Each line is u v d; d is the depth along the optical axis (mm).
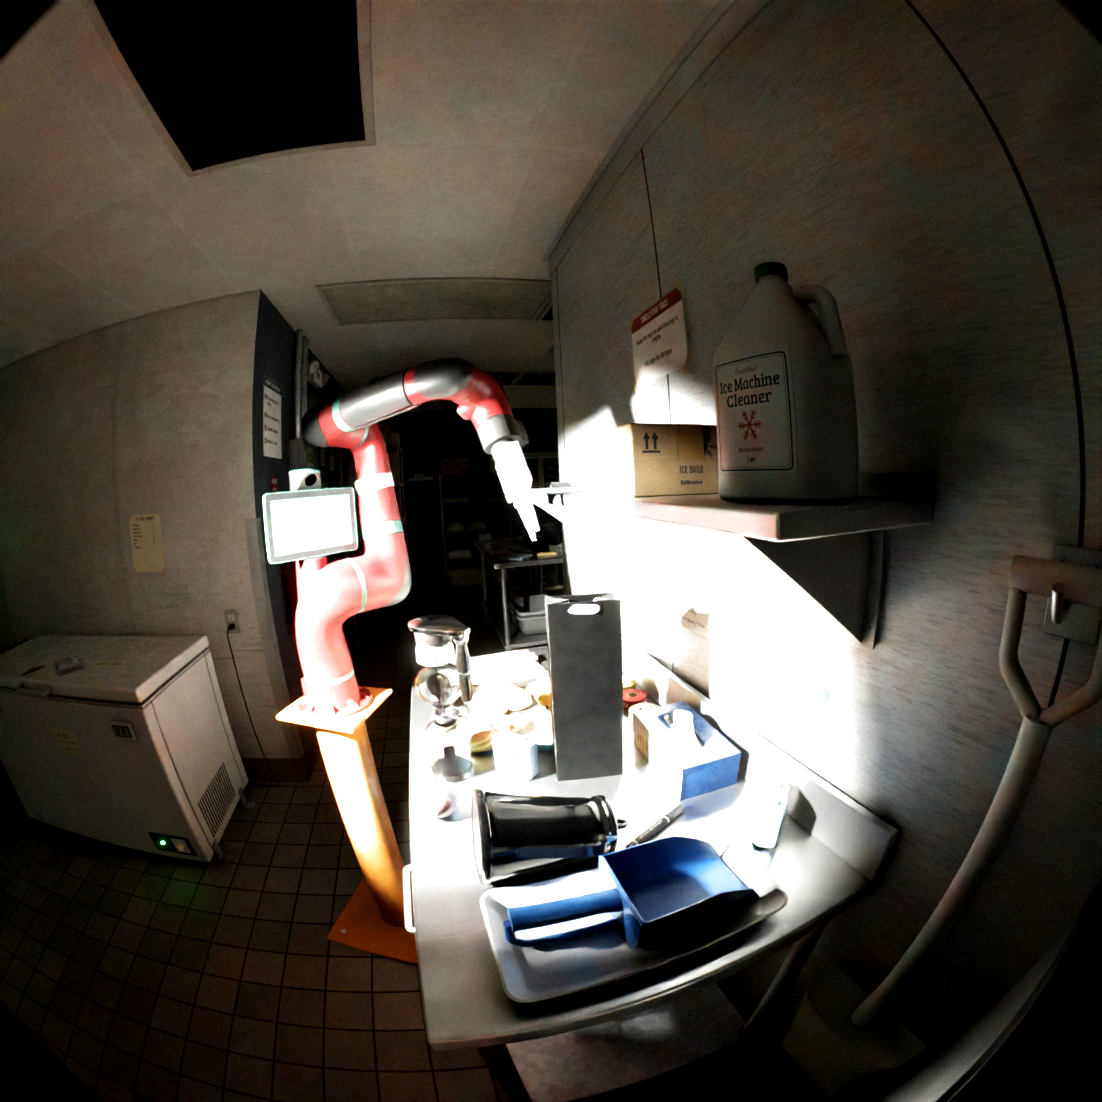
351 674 1081
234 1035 473
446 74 695
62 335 1259
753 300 464
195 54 345
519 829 537
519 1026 299
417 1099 456
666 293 972
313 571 1016
